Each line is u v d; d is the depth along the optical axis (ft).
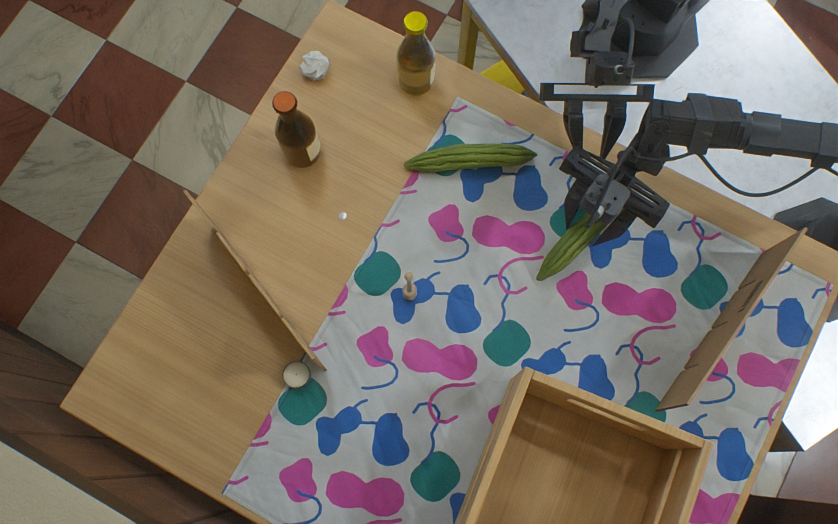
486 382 3.554
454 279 3.667
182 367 3.578
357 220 3.740
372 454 3.481
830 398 4.142
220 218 3.745
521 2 4.700
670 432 3.015
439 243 3.708
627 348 3.588
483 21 4.676
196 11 6.800
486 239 3.712
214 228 3.292
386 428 3.508
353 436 3.500
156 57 6.698
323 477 3.459
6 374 4.034
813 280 3.659
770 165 4.450
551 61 4.608
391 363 3.576
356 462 3.473
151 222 6.352
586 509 3.390
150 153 6.493
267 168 3.803
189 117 6.567
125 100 6.606
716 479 3.450
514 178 3.784
